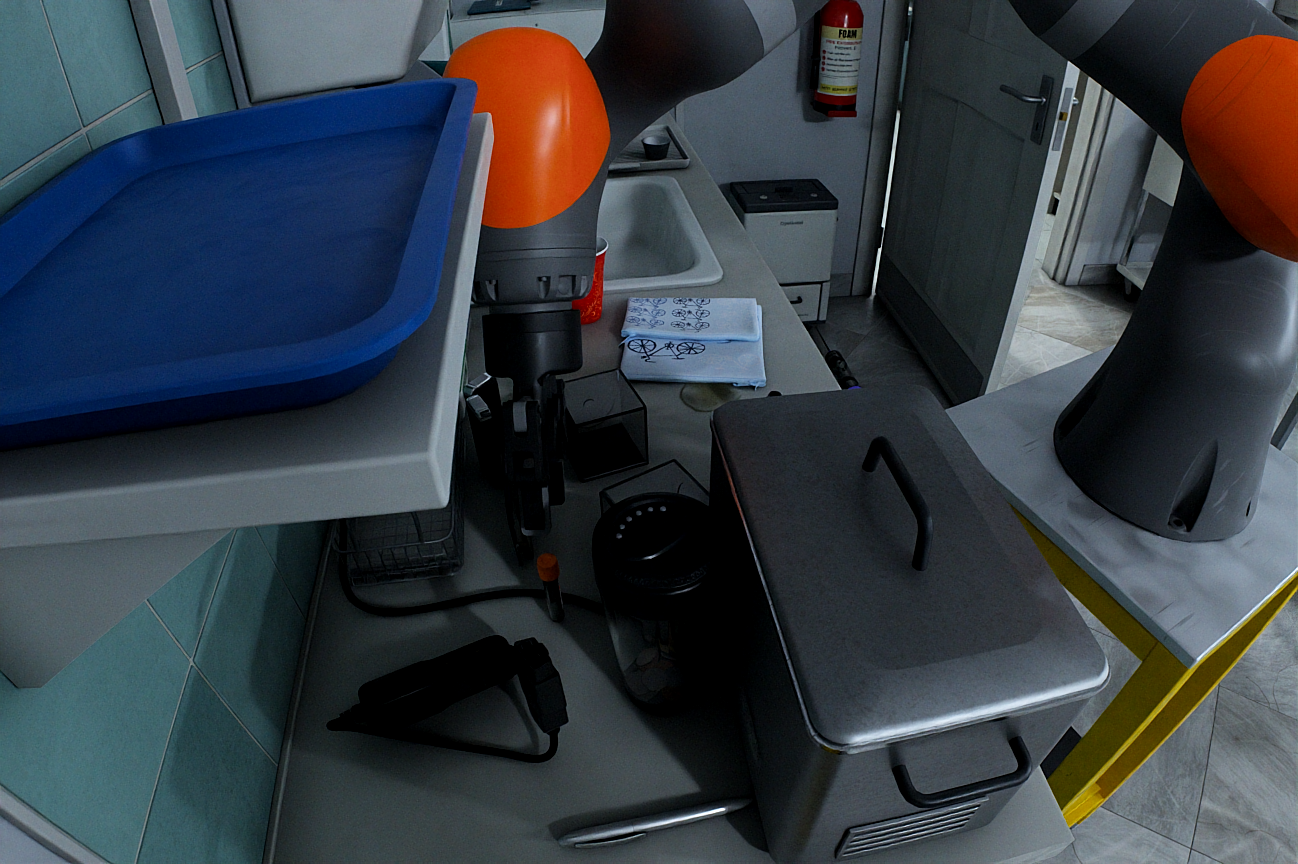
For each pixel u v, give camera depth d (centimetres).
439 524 73.1
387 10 52.1
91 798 29.6
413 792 51.1
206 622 44.9
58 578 22.3
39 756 26.7
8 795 24.1
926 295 240.9
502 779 52.1
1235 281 55.7
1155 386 61.0
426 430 17.2
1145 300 62.5
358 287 22.3
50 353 20.3
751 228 231.7
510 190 48.4
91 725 30.9
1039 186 166.6
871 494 44.1
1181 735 136.1
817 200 228.8
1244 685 143.4
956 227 215.0
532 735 55.0
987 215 194.8
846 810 38.3
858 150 249.1
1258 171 42.9
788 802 39.5
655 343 96.5
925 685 33.9
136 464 16.4
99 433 16.8
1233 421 57.2
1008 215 183.1
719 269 112.5
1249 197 44.9
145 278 24.2
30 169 29.6
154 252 26.1
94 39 34.4
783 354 95.3
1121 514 65.6
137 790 33.5
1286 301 54.5
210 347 19.9
